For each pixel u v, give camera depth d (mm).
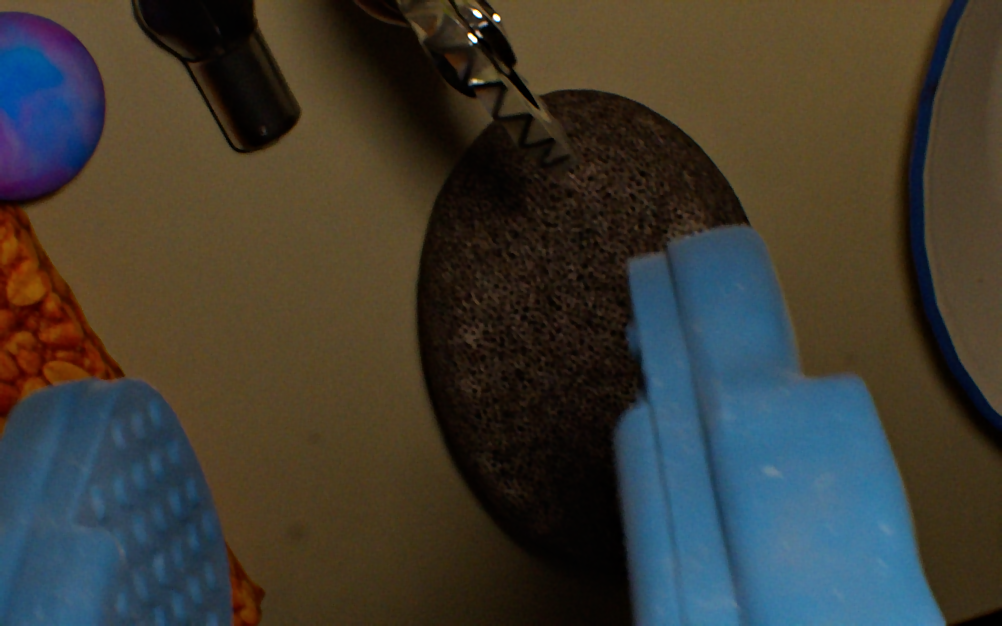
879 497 89
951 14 284
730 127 337
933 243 307
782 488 91
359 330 344
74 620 101
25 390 322
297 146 324
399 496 363
